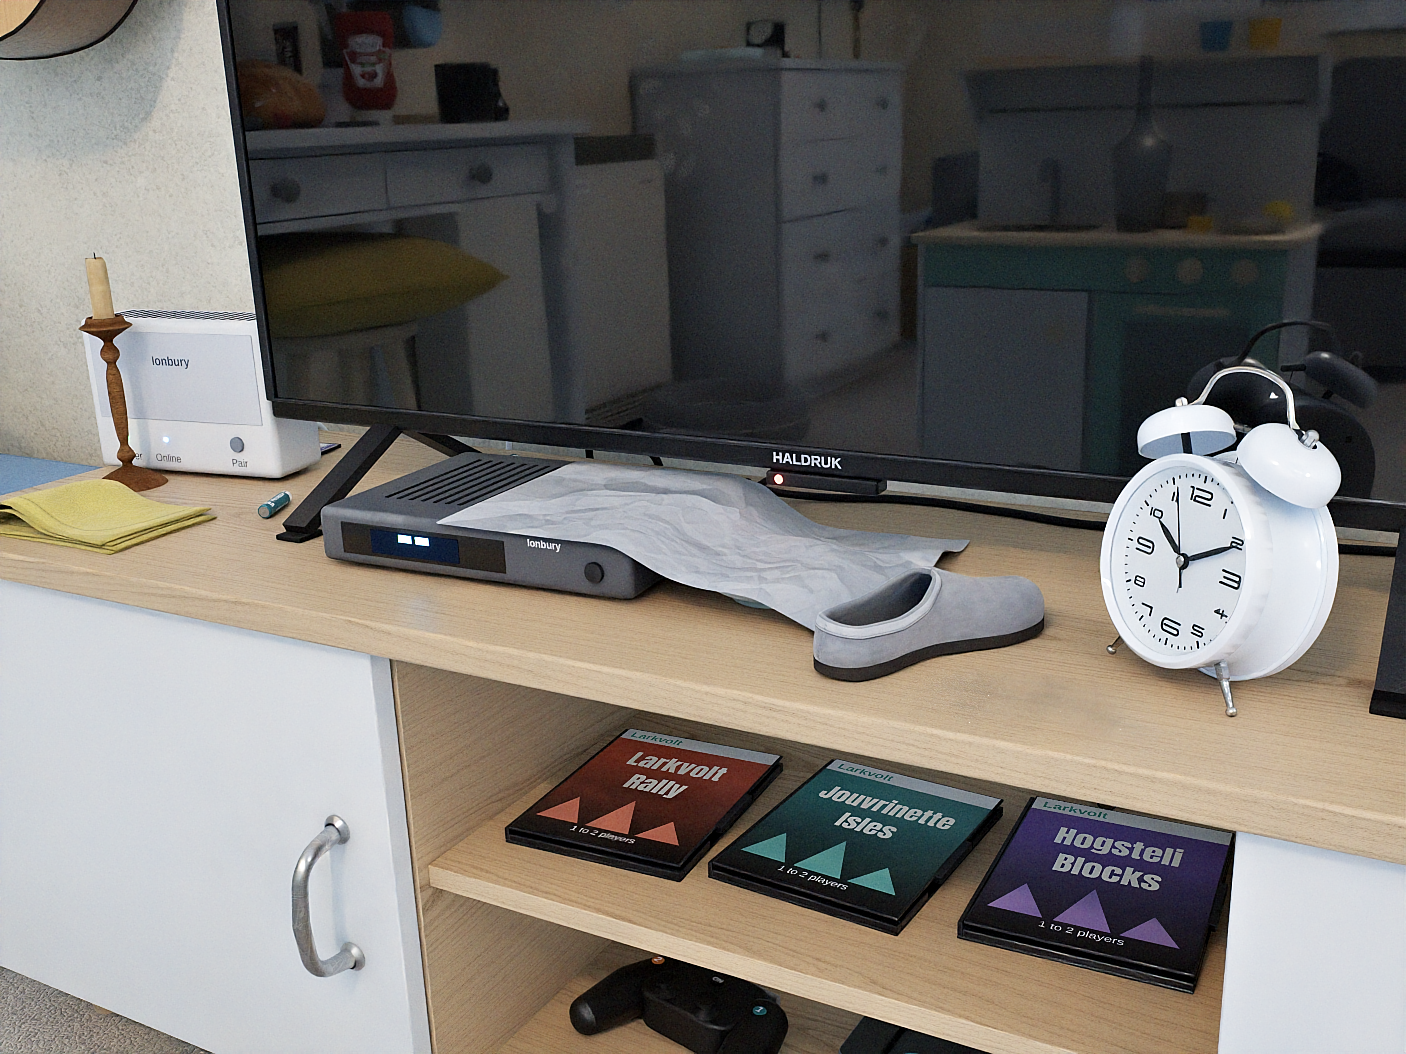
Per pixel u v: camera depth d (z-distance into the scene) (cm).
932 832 91.7
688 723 112.4
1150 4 72.9
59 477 143.3
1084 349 79.4
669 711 73.7
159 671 95.9
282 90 103.0
